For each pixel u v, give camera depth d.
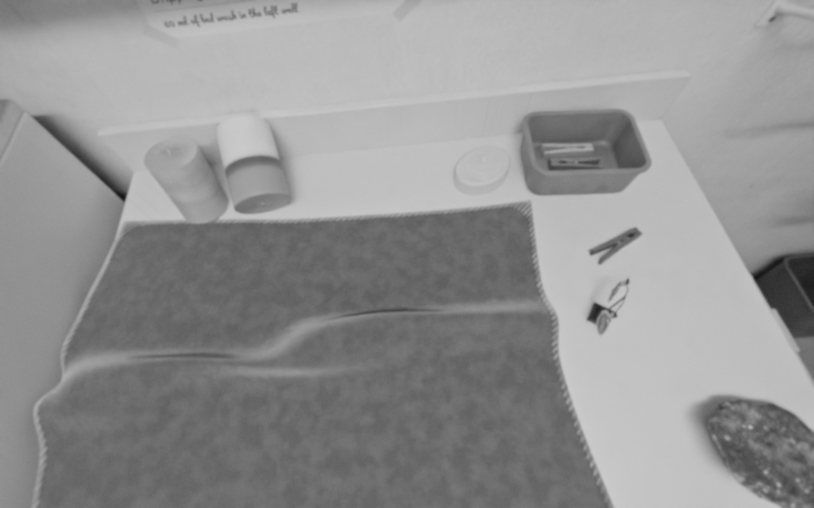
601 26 0.505
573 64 0.550
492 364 0.460
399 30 0.484
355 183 0.598
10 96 0.510
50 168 0.506
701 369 0.453
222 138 0.522
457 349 0.466
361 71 0.528
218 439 0.434
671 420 0.430
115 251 0.554
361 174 0.606
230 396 0.453
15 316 0.439
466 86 0.565
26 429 0.438
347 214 0.572
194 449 0.431
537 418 0.432
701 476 0.404
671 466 0.409
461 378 0.455
